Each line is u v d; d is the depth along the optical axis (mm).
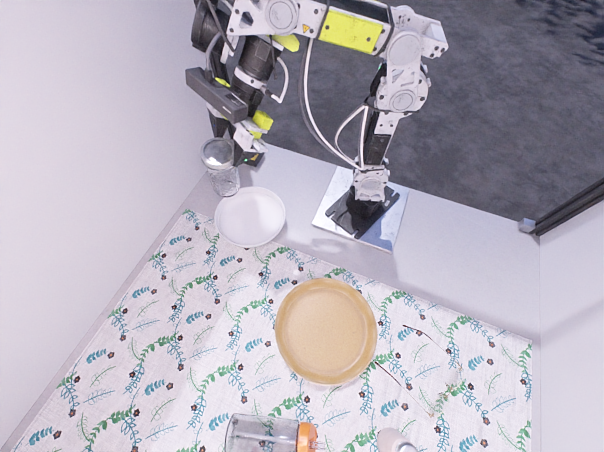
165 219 782
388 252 749
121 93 526
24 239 456
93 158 519
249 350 635
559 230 714
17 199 427
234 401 587
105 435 559
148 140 627
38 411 579
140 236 711
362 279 717
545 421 562
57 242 511
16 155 407
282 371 615
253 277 719
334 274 724
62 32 407
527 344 643
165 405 584
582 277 599
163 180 718
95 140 511
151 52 556
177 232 782
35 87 400
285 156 922
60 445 551
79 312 613
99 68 473
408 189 841
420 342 644
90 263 595
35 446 550
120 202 614
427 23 417
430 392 596
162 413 577
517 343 644
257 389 598
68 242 531
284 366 620
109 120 523
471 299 694
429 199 840
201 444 552
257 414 576
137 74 544
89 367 618
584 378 518
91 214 556
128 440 555
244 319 668
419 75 436
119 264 676
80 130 479
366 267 734
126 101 542
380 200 722
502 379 608
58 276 536
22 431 563
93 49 454
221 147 547
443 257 748
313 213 815
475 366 620
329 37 389
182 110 695
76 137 477
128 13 487
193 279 716
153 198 707
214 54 701
